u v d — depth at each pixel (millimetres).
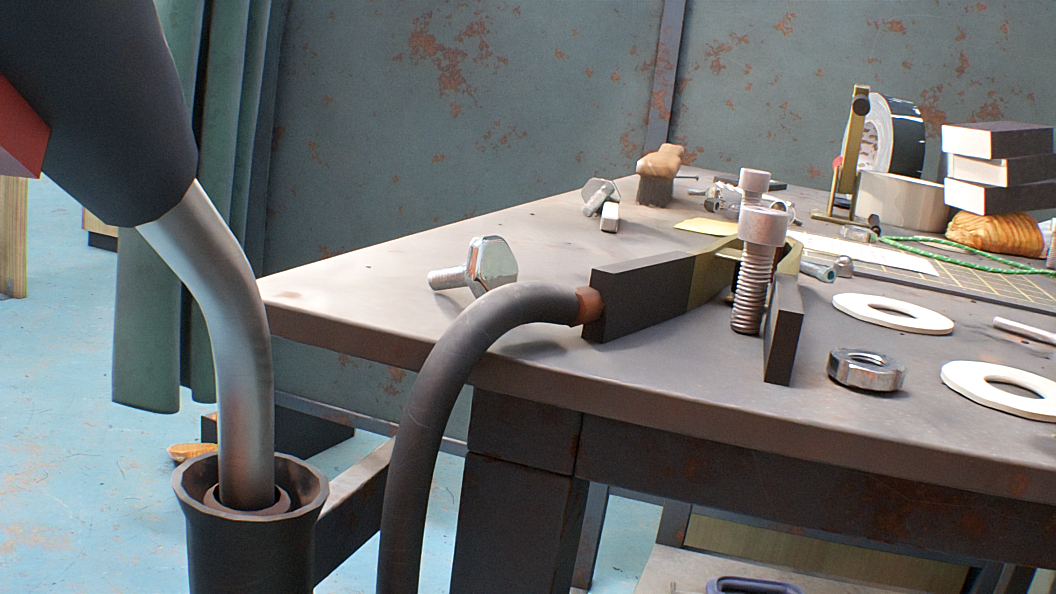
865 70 1334
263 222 1668
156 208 133
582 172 1518
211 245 160
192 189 148
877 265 523
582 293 276
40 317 2736
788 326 259
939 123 1309
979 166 745
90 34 94
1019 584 1072
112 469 1818
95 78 101
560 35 1487
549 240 463
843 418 238
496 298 255
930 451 223
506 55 1524
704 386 253
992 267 610
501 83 1536
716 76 1416
